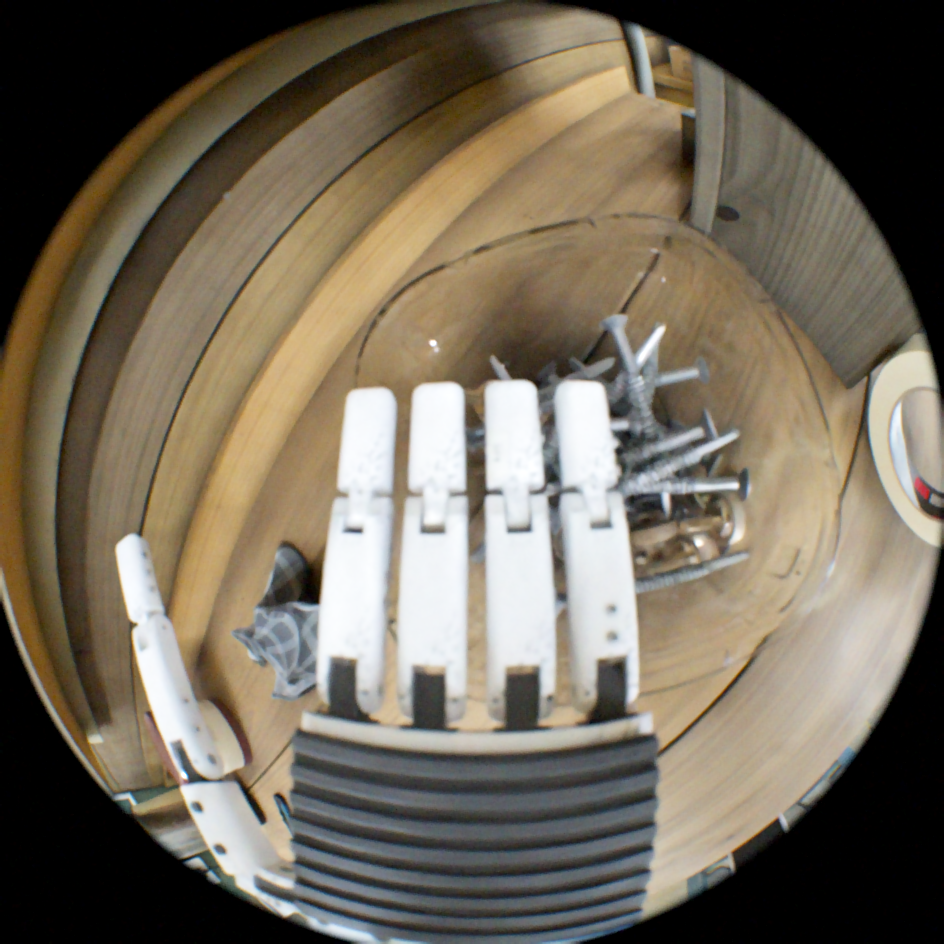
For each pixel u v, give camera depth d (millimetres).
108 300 86
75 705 96
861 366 81
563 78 156
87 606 137
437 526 84
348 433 90
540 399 137
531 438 86
